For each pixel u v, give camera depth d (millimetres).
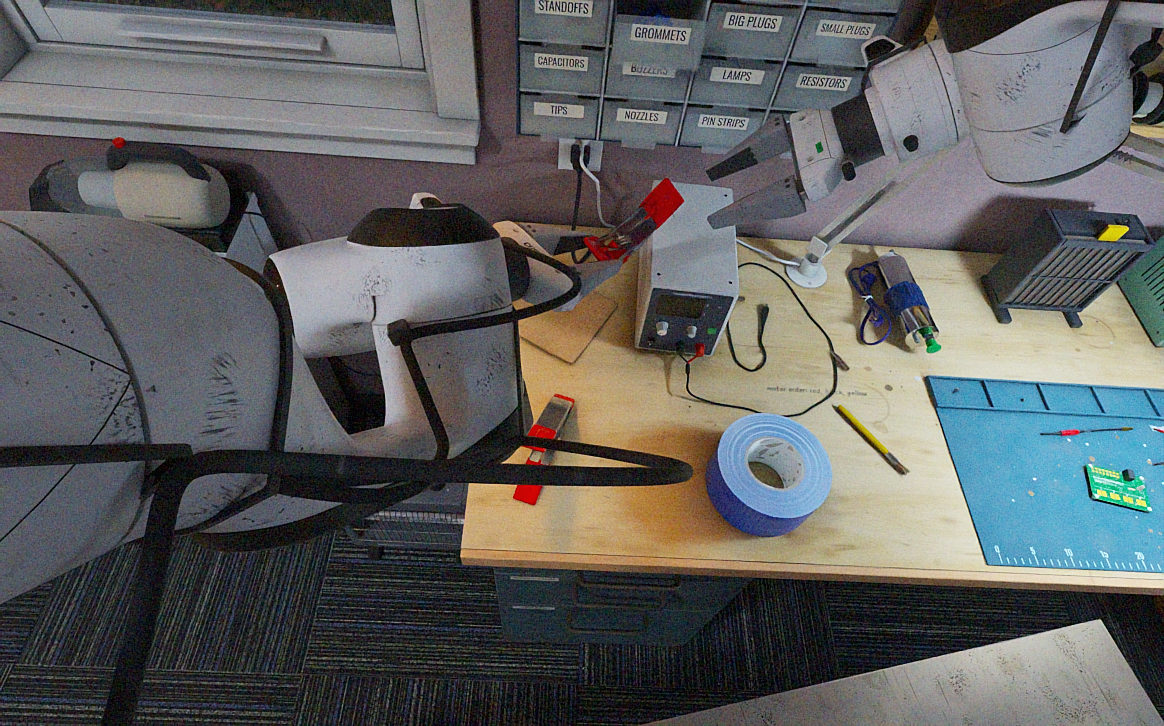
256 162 1059
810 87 758
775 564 824
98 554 191
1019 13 389
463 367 399
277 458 179
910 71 528
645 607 989
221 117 934
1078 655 756
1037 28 391
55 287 164
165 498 170
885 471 910
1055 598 1595
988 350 1045
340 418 1626
